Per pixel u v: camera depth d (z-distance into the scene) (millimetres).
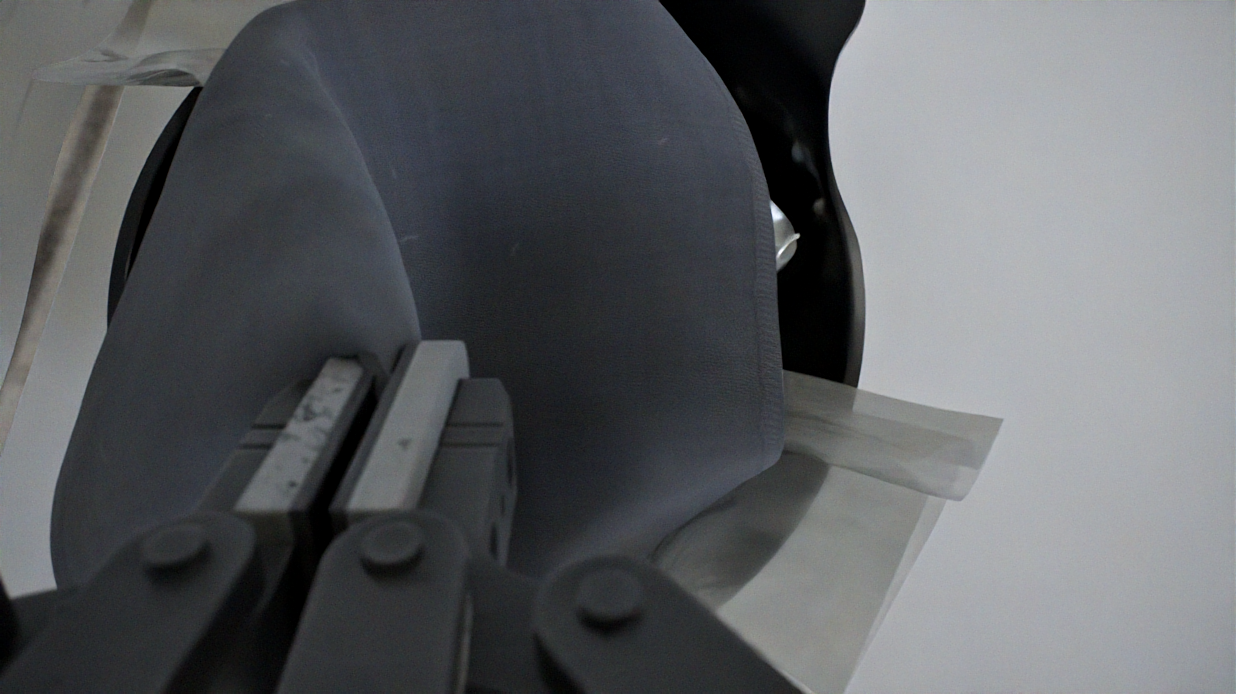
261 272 118
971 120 285
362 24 170
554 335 176
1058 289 276
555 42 174
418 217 184
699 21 213
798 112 208
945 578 262
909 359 273
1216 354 274
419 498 85
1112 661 259
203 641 64
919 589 262
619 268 174
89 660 62
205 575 69
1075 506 266
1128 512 266
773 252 168
